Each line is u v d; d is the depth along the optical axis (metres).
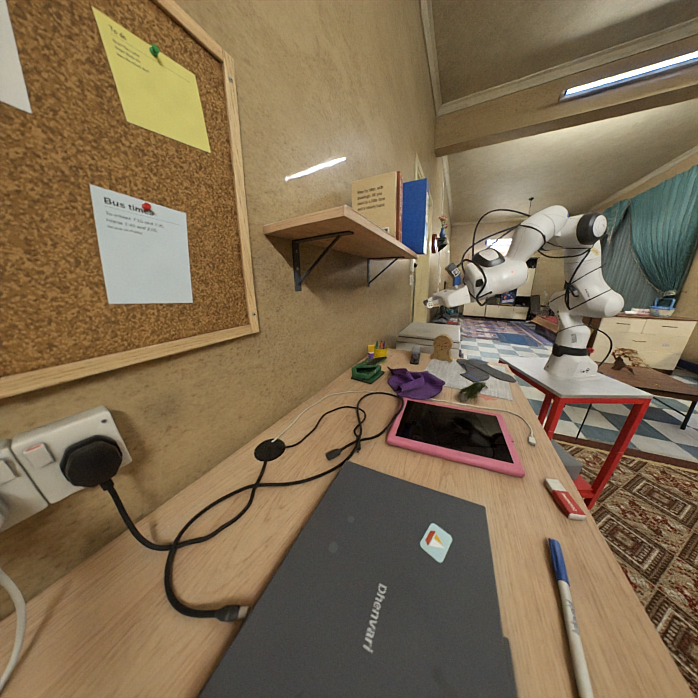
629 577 0.613
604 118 1.619
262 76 0.354
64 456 0.186
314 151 0.515
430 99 1.776
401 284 1.455
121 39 0.191
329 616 0.167
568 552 0.218
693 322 1.941
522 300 6.027
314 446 0.421
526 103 1.742
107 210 0.209
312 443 0.429
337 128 0.586
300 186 0.492
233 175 0.331
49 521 0.198
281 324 0.507
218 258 0.336
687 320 1.959
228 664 0.139
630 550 0.685
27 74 0.150
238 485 0.326
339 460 0.384
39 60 0.153
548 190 3.810
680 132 2.103
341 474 0.326
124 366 0.239
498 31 1.331
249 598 0.192
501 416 0.469
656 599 0.555
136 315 0.248
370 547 0.223
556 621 0.167
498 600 0.172
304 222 0.365
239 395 0.420
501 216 5.525
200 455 0.354
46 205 0.172
